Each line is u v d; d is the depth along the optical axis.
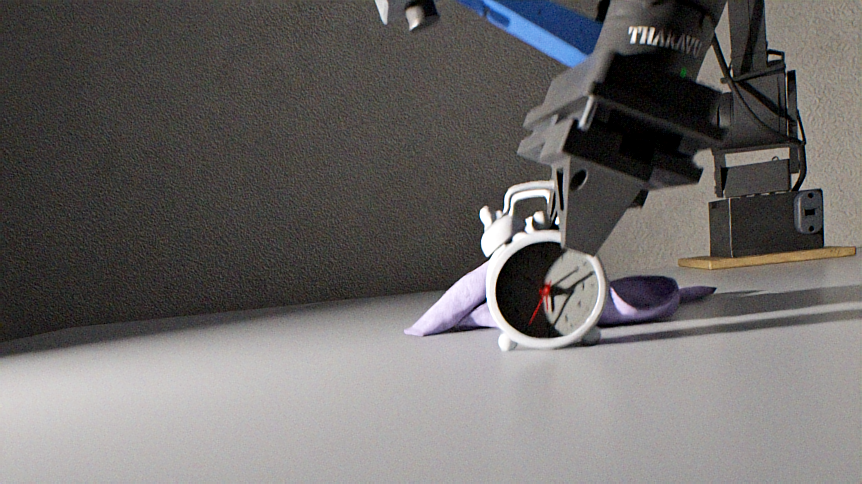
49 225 1.435
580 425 0.267
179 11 1.328
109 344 0.840
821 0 1.140
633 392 0.310
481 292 0.564
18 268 1.461
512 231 0.440
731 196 0.968
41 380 0.577
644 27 0.404
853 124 1.156
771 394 0.281
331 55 1.290
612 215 0.411
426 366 0.437
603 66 0.391
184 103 1.351
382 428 0.296
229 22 1.315
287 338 0.686
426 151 1.283
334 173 1.318
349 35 1.279
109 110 1.379
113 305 1.434
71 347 0.857
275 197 1.344
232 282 1.382
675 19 0.401
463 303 0.569
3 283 1.472
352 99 1.294
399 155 1.292
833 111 1.158
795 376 0.306
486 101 1.252
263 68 1.315
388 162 1.297
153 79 1.355
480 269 0.566
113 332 1.030
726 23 1.169
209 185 1.364
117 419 0.379
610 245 1.248
